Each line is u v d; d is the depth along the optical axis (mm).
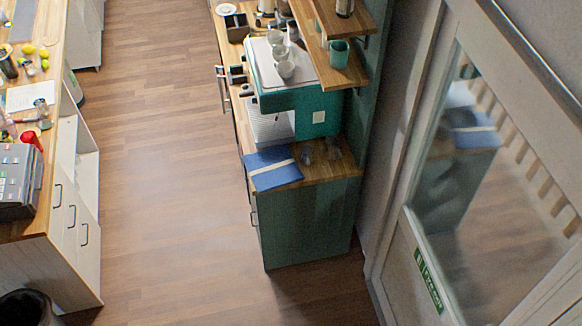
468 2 1333
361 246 3221
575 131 1022
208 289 3042
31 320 2688
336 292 3024
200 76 4260
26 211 2248
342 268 3124
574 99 1069
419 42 1682
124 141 3802
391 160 2191
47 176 2447
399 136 2037
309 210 2664
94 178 3461
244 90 2699
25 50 2990
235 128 3422
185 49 4489
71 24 3883
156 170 3624
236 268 3129
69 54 4089
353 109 2342
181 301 2996
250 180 2423
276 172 2441
